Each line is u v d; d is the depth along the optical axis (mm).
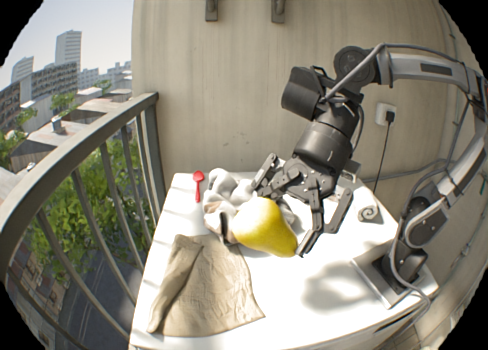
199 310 316
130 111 460
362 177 886
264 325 294
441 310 589
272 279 377
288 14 583
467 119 580
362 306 303
